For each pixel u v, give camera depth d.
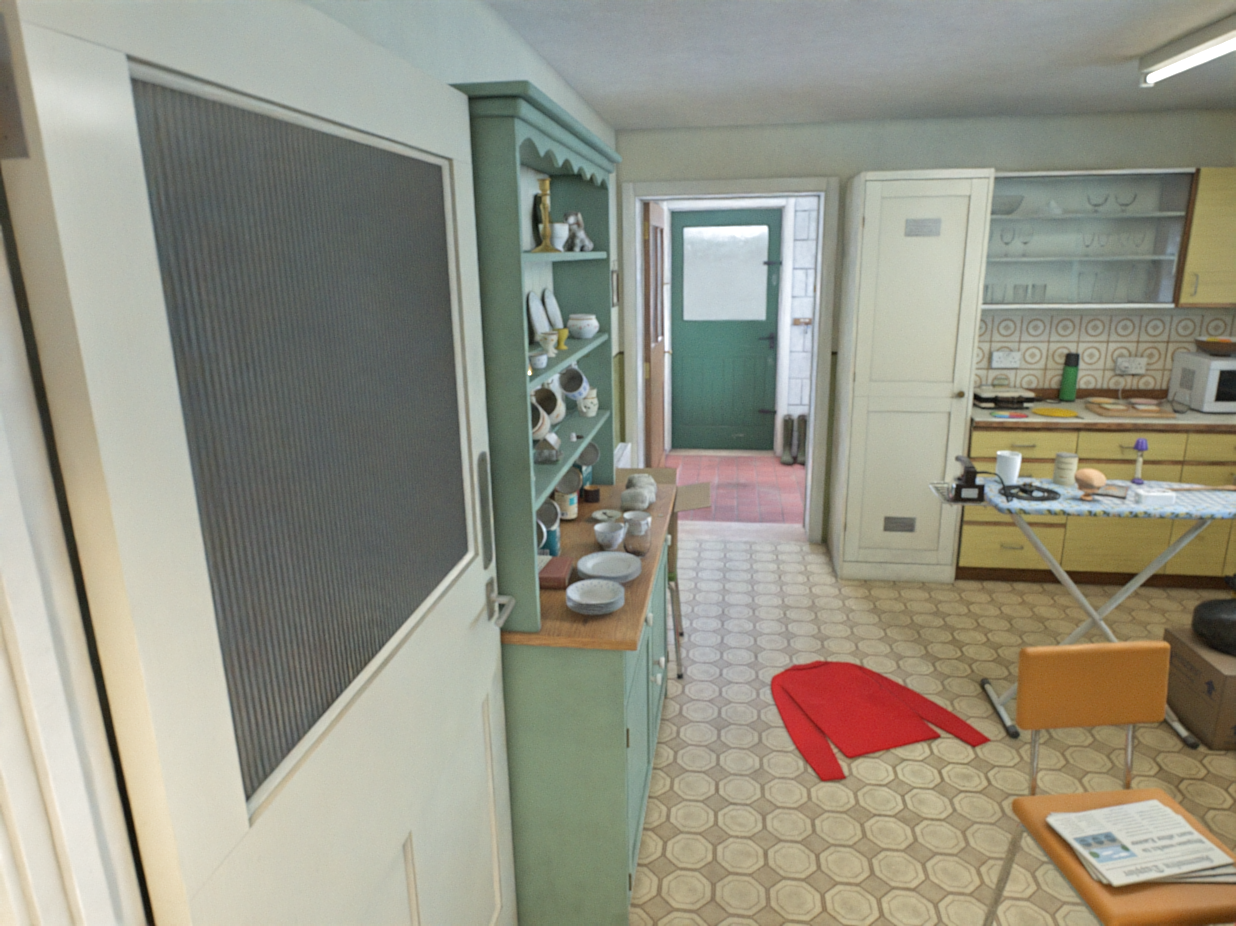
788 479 6.143
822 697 3.135
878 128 4.191
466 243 1.535
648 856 2.334
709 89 3.325
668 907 2.151
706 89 3.324
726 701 3.133
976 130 4.127
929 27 2.433
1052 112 4.019
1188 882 1.598
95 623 0.698
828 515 4.770
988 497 2.783
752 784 2.642
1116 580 4.118
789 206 6.301
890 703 3.075
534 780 1.938
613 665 1.826
